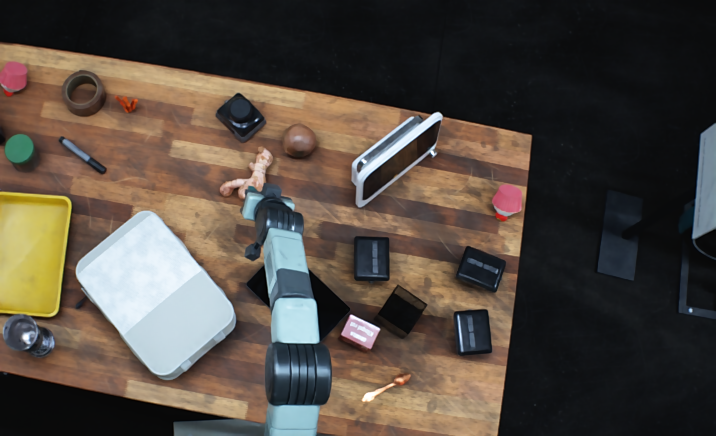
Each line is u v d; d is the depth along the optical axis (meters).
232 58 2.889
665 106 3.021
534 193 2.888
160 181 1.904
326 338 1.862
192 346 1.723
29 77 1.928
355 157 1.962
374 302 1.891
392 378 1.857
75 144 1.903
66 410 2.571
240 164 1.931
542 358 2.762
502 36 3.013
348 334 1.804
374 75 2.926
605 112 2.988
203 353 1.814
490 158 1.995
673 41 3.091
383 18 2.980
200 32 2.900
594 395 2.751
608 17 3.082
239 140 1.944
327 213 1.926
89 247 1.854
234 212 1.905
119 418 2.584
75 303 1.823
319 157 1.954
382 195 1.948
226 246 1.886
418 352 1.876
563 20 3.057
